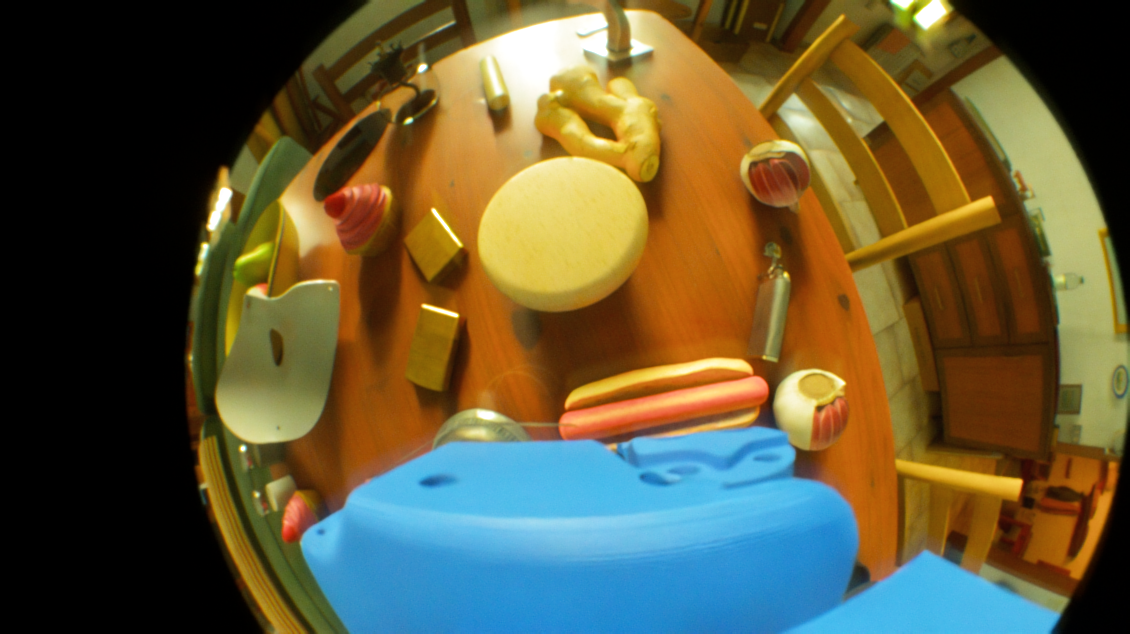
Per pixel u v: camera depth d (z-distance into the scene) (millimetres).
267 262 81
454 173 175
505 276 132
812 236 224
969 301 731
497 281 133
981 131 267
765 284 198
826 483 229
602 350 198
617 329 199
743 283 213
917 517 1234
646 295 202
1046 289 309
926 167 199
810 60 220
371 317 166
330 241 149
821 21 741
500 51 169
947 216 200
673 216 205
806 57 220
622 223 140
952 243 708
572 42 184
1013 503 1177
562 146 190
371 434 167
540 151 187
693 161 207
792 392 184
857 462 235
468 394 183
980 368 754
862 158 284
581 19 182
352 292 160
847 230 378
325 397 146
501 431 174
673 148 204
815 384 177
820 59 210
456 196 177
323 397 144
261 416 75
